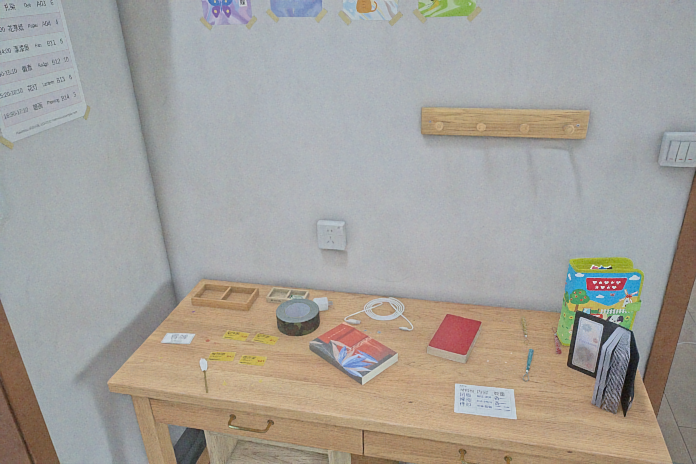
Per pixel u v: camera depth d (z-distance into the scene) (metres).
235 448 1.928
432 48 1.467
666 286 1.598
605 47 1.373
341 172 1.680
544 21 1.379
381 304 1.783
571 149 1.498
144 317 1.859
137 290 1.809
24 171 1.324
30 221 1.352
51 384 1.459
